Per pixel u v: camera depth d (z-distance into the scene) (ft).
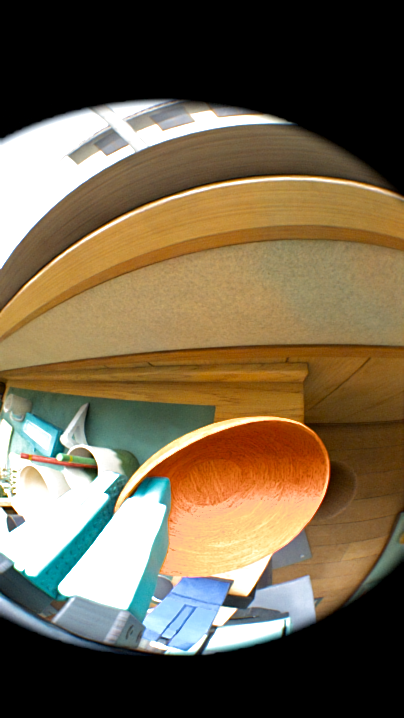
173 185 0.218
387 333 0.324
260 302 0.435
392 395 0.706
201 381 0.994
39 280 0.411
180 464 0.325
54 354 1.127
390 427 1.543
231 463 0.356
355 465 1.696
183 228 0.248
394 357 0.380
